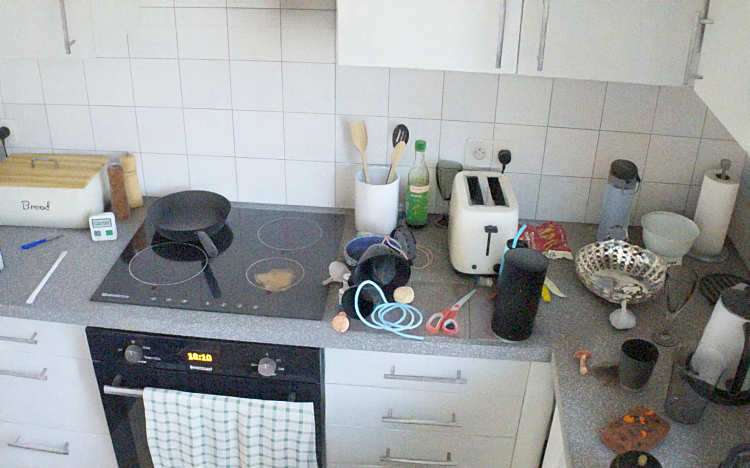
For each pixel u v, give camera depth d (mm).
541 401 1838
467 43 1674
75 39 1759
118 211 2183
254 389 1857
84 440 2092
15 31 1762
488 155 2139
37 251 2043
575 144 2107
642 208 2182
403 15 1658
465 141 2140
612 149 2102
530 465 1952
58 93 2192
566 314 1826
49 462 2164
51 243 2082
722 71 1475
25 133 2271
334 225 2183
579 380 1613
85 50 1771
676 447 1429
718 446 1426
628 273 1964
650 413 1471
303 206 2293
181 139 2228
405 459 1929
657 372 1632
